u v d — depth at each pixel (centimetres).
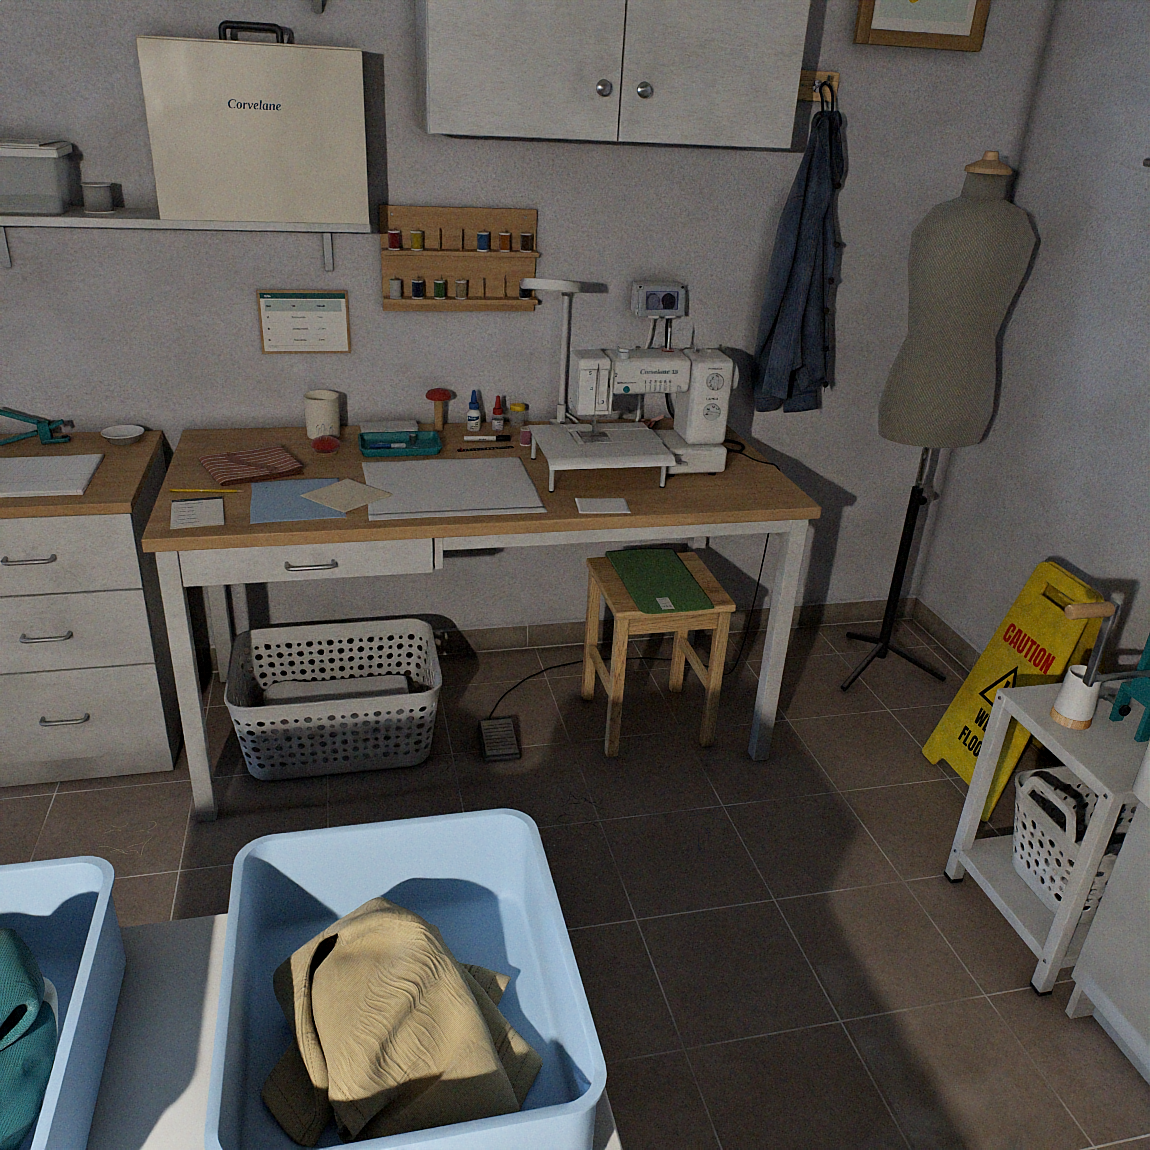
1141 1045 174.4
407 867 103.9
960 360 256.9
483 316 262.4
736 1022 190.1
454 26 206.0
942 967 204.7
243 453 240.2
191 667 214.1
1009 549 291.1
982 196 243.9
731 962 203.1
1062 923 191.0
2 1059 80.3
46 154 207.5
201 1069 88.7
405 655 277.6
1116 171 243.3
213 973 98.1
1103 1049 188.8
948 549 320.7
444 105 212.3
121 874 216.5
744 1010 192.7
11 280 233.1
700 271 270.5
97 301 239.3
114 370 247.3
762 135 230.5
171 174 212.8
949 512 319.0
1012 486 288.1
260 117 211.8
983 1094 178.9
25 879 93.7
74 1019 79.0
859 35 248.5
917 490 281.9
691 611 246.6
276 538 203.4
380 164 240.1
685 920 212.8
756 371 280.2
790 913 216.1
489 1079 84.2
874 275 282.8
